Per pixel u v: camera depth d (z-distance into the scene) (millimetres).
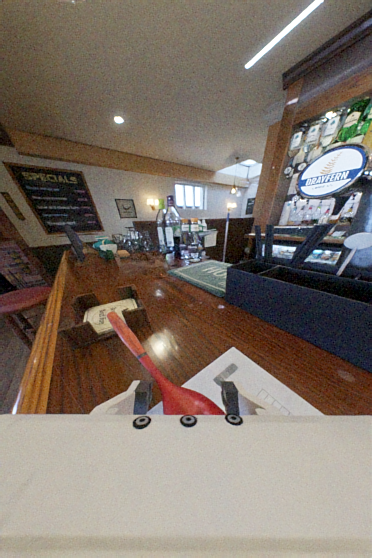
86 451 51
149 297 348
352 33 925
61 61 1047
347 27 918
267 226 311
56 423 62
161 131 1895
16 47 955
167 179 3087
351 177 208
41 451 51
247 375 165
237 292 275
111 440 55
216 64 1110
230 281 277
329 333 178
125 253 747
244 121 1768
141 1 780
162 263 635
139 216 3090
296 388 150
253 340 212
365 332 151
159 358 190
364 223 245
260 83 1280
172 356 192
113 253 828
